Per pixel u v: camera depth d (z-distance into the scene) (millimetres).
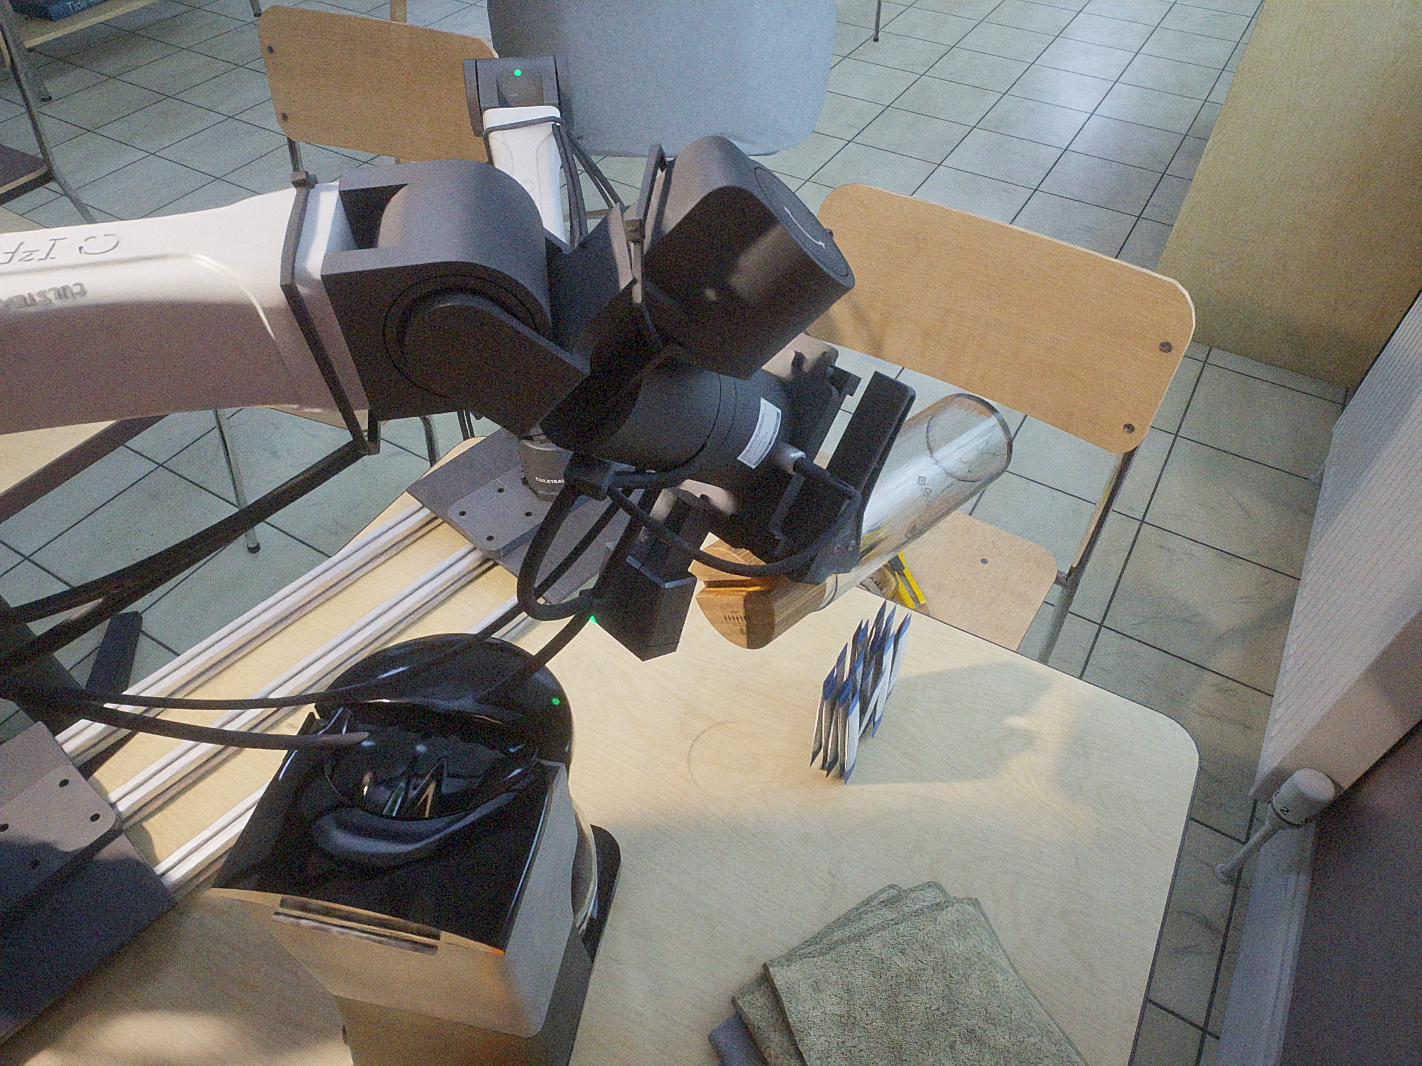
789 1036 544
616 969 590
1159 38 3556
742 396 383
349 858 381
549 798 415
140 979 585
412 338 291
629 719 712
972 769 685
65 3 3184
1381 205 1894
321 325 289
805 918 612
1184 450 2010
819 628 770
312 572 781
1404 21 1696
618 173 2826
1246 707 1582
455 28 3594
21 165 1905
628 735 702
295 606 763
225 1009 574
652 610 420
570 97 818
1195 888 1375
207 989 582
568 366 308
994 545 1223
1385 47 1733
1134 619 1705
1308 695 1264
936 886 615
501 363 303
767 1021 547
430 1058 509
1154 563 1796
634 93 1766
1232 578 1771
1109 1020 572
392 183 313
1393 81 1758
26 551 1804
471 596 791
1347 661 1162
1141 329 989
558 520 353
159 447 2003
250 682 732
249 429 2043
